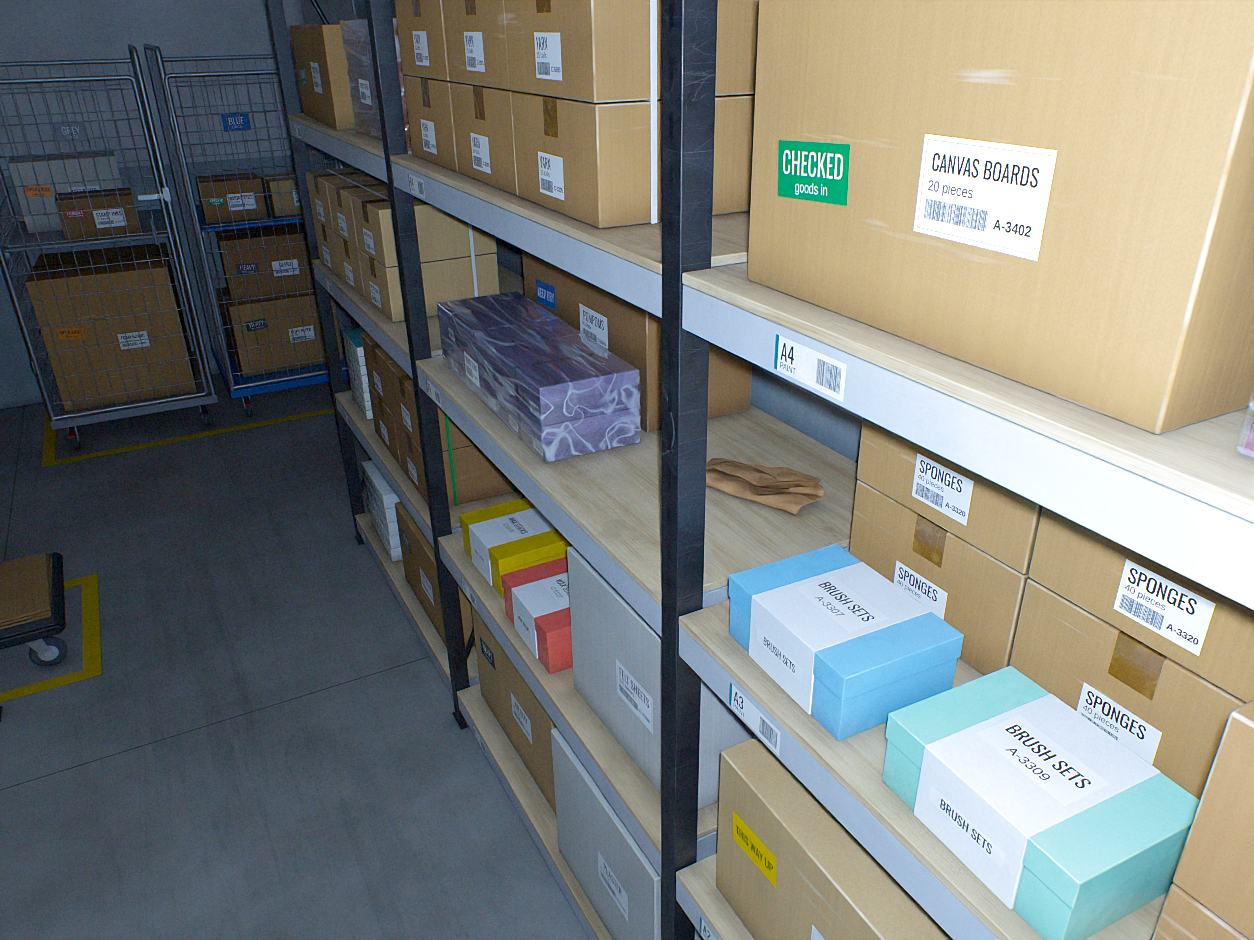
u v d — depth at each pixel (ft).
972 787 2.619
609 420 5.305
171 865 7.058
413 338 6.789
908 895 3.402
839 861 3.543
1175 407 1.913
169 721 8.521
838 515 4.636
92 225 13.129
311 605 10.188
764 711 3.415
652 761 4.983
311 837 7.281
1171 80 1.740
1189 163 1.744
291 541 11.456
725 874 4.329
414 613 9.330
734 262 3.490
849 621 3.341
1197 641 2.670
